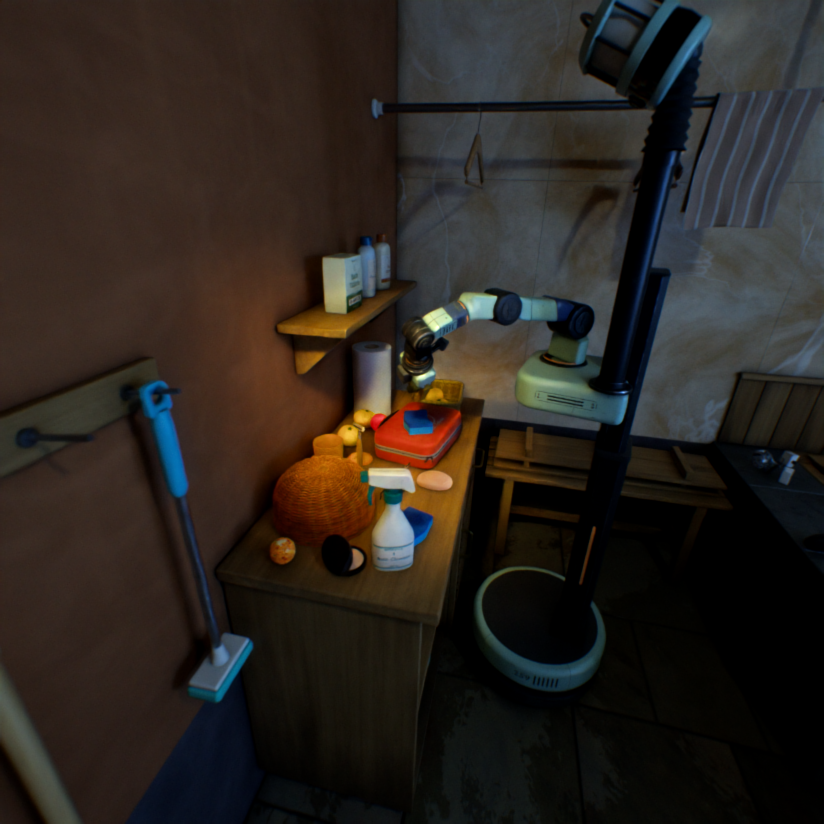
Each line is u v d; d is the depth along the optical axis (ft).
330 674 3.037
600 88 4.942
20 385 1.576
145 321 2.066
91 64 1.708
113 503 2.010
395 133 5.475
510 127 5.269
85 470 1.855
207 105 2.304
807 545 4.229
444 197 5.734
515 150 5.351
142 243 2.002
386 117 5.077
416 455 3.835
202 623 2.765
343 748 3.369
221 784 3.238
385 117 5.043
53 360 1.675
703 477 5.581
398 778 3.365
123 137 1.859
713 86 4.738
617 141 5.097
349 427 4.198
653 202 2.575
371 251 3.997
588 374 3.371
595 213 5.431
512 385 6.554
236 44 2.476
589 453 6.058
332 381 4.397
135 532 2.154
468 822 3.672
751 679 4.858
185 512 2.148
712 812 3.806
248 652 2.721
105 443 1.933
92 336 1.816
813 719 3.992
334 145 3.822
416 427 3.902
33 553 1.692
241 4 2.487
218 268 2.525
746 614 5.060
